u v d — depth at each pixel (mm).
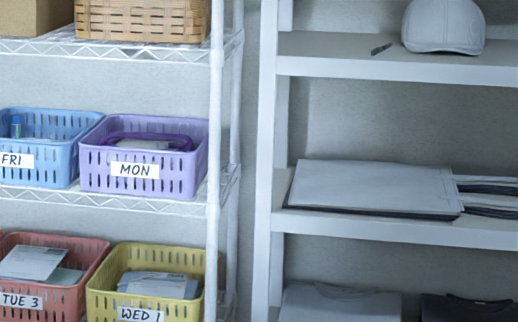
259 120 2161
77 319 2399
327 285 2525
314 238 2575
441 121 2464
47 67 2707
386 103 2493
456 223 2108
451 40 2188
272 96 2149
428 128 2473
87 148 2305
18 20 2355
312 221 2156
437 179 2322
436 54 2163
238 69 2524
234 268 2585
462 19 2189
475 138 2447
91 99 2686
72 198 2730
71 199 2731
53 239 2706
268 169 2168
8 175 2368
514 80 2020
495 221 2119
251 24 2557
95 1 2311
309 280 2590
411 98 2476
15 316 2404
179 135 2526
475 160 2453
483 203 2166
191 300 2283
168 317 2304
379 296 2447
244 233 2620
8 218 2784
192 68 2607
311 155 2554
